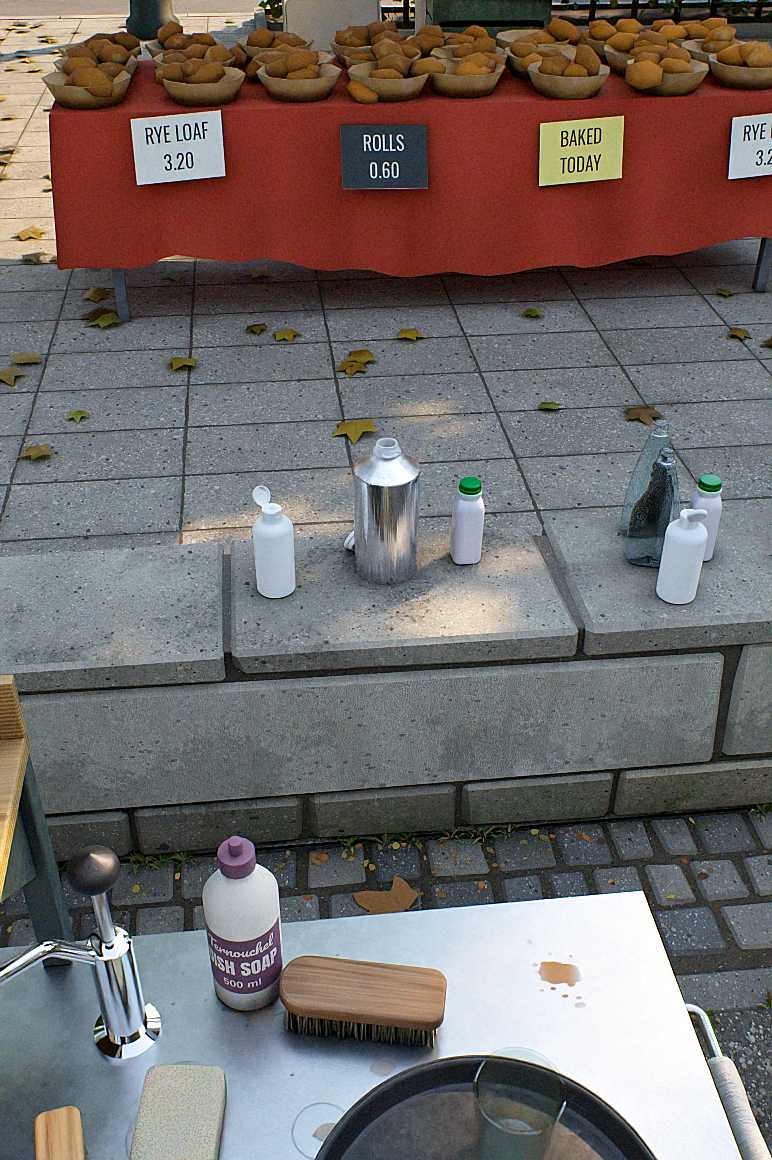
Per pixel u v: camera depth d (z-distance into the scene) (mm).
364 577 2116
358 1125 953
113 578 2121
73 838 2160
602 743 2179
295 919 2104
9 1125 963
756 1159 1033
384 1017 1001
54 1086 992
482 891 2158
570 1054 1018
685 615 2031
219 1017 1047
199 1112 942
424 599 2071
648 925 1131
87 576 2126
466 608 2050
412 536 2071
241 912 974
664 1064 1011
